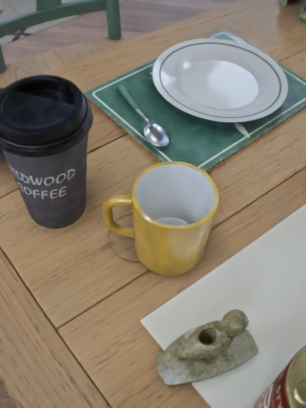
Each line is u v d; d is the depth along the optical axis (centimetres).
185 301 47.8
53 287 48.3
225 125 63.6
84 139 44.6
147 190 48.4
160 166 46.9
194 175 47.4
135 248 50.1
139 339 45.3
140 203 48.4
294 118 66.1
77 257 50.7
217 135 62.3
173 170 47.7
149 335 45.6
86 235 52.5
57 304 47.2
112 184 57.1
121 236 52.6
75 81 68.9
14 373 42.6
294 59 75.2
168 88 65.3
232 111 63.3
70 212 51.1
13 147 40.9
